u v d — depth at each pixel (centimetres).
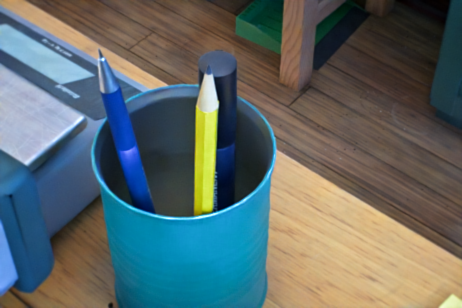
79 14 203.5
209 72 28.2
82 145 42.7
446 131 178.8
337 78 189.2
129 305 40.8
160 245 35.3
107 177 38.5
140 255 36.5
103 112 45.1
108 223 37.5
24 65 47.5
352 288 43.5
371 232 45.8
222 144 36.4
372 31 200.2
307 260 44.6
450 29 157.3
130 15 203.2
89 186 44.6
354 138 177.2
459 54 159.3
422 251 45.0
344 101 184.4
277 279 43.8
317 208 46.9
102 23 201.3
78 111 44.5
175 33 198.9
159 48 195.3
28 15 57.8
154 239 35.1
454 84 164.5
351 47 196.2
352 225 46.1
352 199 47.3
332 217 46.5
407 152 174.7
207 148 31.1
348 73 190.3
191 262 36.0
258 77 189.2
